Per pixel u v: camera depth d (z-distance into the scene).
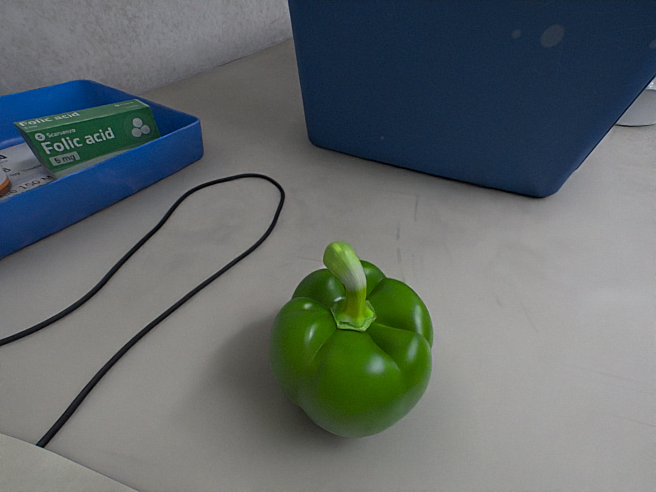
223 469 0.192
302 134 0.488
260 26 0.751
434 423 0.212
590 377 0.240
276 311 0.265
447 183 0.408
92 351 0.239
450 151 0.387
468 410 0.219
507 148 0.362
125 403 0.216
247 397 0.218
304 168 0.422
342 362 0.152
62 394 0.220
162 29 0.569
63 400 0.217
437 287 0.289
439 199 0.384
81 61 0.489
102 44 0.504
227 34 0.681
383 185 0.401
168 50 0.587
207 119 0.505
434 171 0.411
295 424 0.208
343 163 0.435
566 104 0.320
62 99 0.442
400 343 0.161
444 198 0.385
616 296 0.292
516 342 0.255
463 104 0.350
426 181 0.410
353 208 0.366
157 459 0.196
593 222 0.360
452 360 0.242
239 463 0.194
